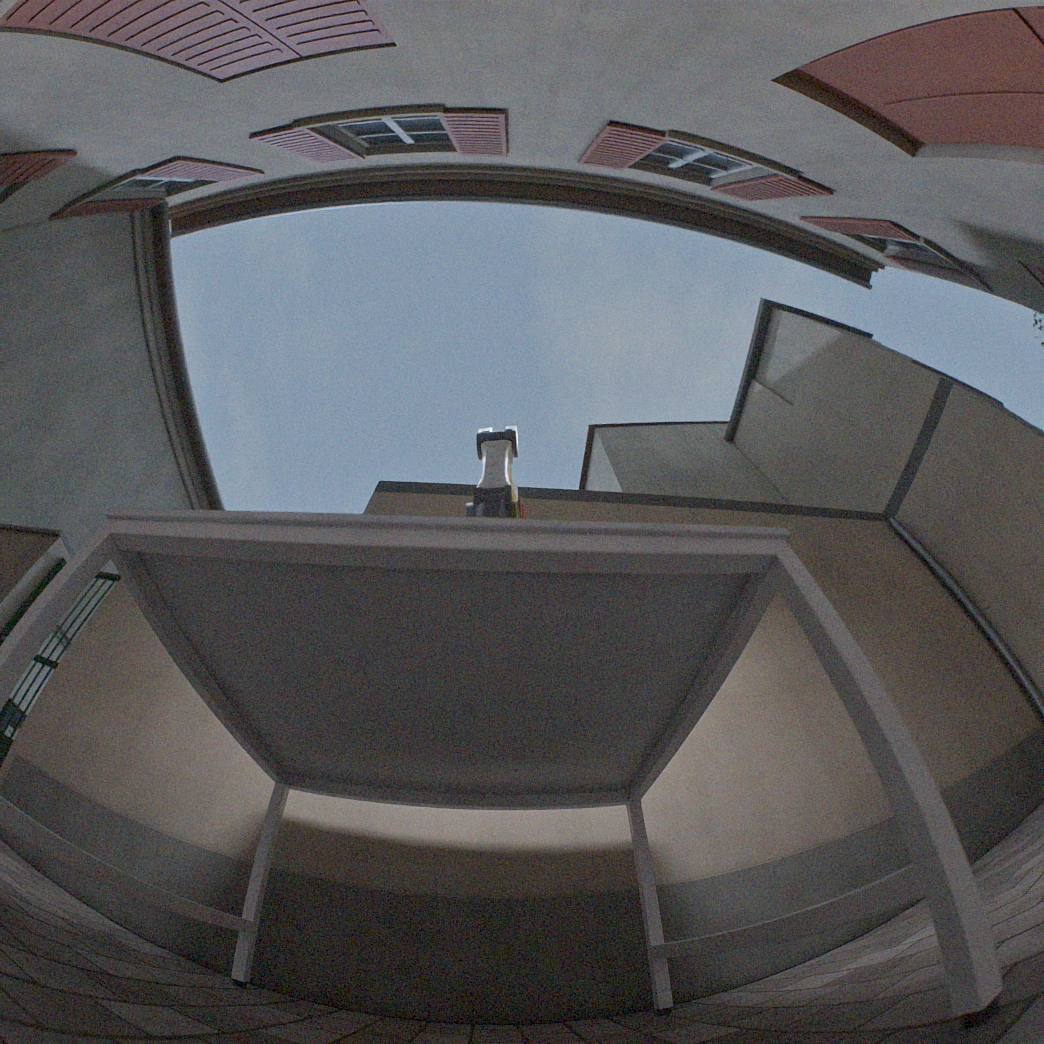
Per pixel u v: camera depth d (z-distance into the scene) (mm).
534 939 923
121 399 3954
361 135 2888
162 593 676
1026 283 1749
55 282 2393
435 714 896
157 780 1106
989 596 2045
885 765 328
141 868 807
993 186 902
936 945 312
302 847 1076
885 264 4392
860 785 1301
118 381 3838
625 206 4640
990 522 2079
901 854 991
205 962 640
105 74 548
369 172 4038
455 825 1232
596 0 815
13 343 2064
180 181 3034
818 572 2503
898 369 2994
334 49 1141
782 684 1772
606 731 965
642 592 690
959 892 173
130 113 1000
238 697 883
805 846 1129
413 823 1219
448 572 652
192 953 646
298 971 723
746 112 1558
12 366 2126
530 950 893
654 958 766
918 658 1867
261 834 973
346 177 4112
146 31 449
